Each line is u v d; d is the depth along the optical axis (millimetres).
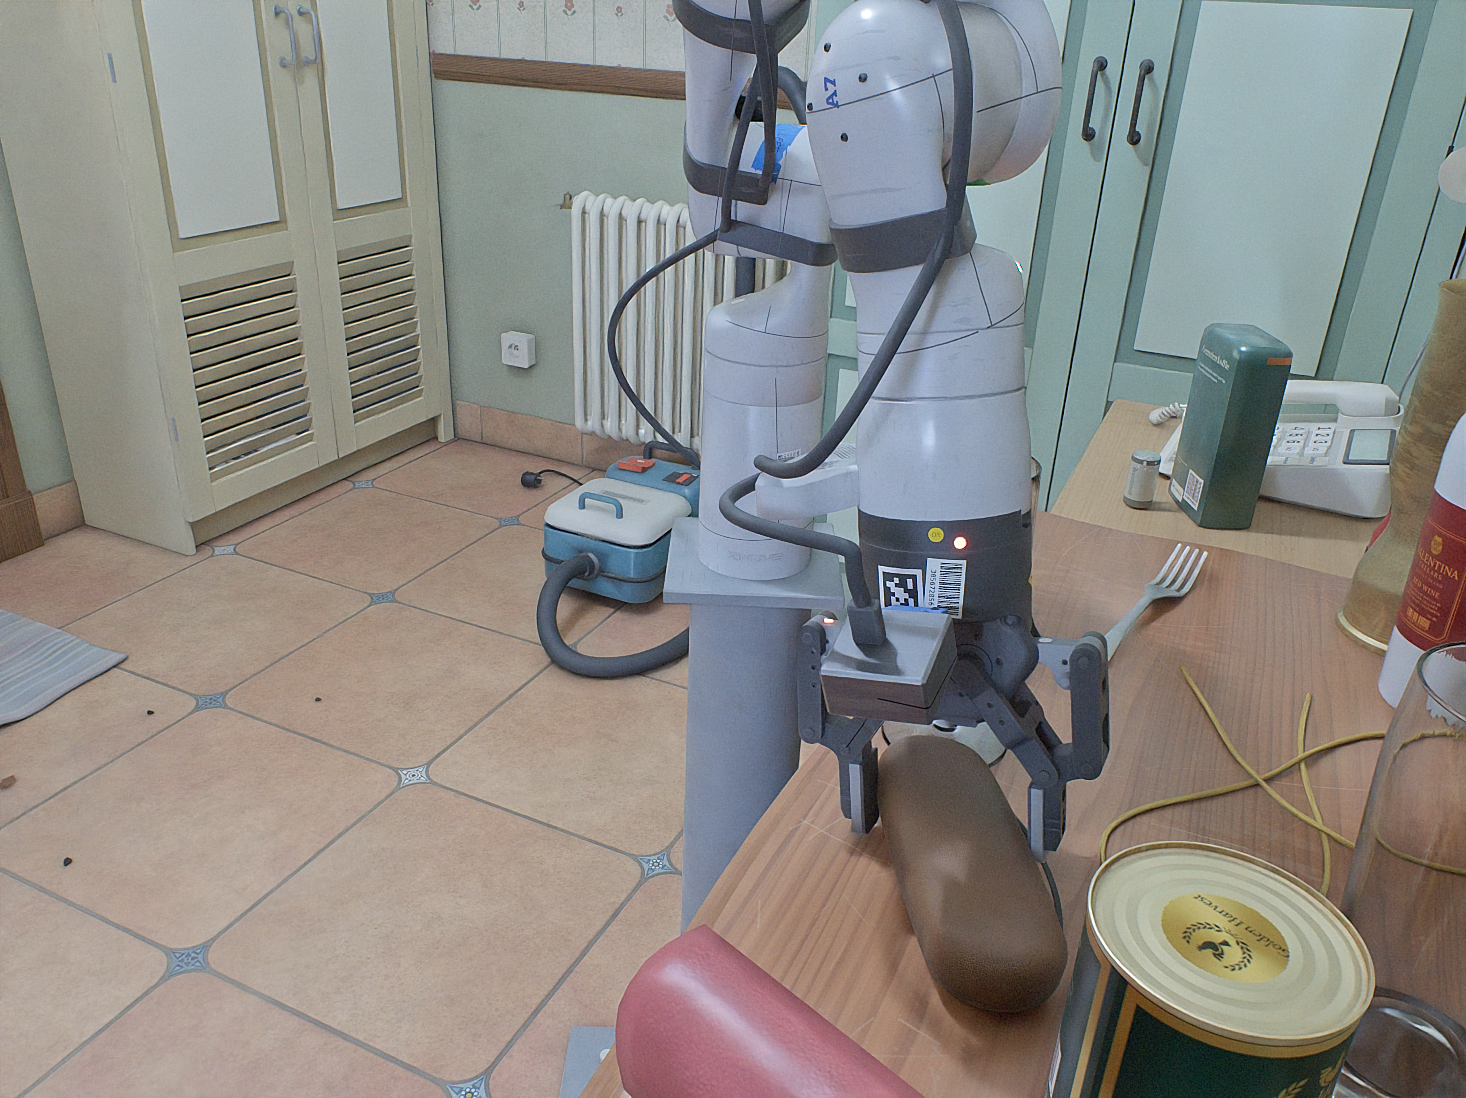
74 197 2283
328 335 2753
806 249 783
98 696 2047
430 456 3149
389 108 2774
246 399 2581
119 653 2164
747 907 519
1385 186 1649
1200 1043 315
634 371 2777
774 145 664
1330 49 1612
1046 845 517
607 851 1737
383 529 2719
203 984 1476
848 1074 343
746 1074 346
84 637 2225
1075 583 827
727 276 2570
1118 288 1848
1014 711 502
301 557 2570
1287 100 1656
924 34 423
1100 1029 342
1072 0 1731
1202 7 1658
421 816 1791
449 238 3044
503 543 2679
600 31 2647
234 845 1713
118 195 2228
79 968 1491
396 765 1905
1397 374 1723
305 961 1518
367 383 2917
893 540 483
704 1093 355
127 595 2384
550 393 3091
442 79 2873
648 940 1578
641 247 2687
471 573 2536
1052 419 1973
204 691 2076
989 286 456
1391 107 1611
